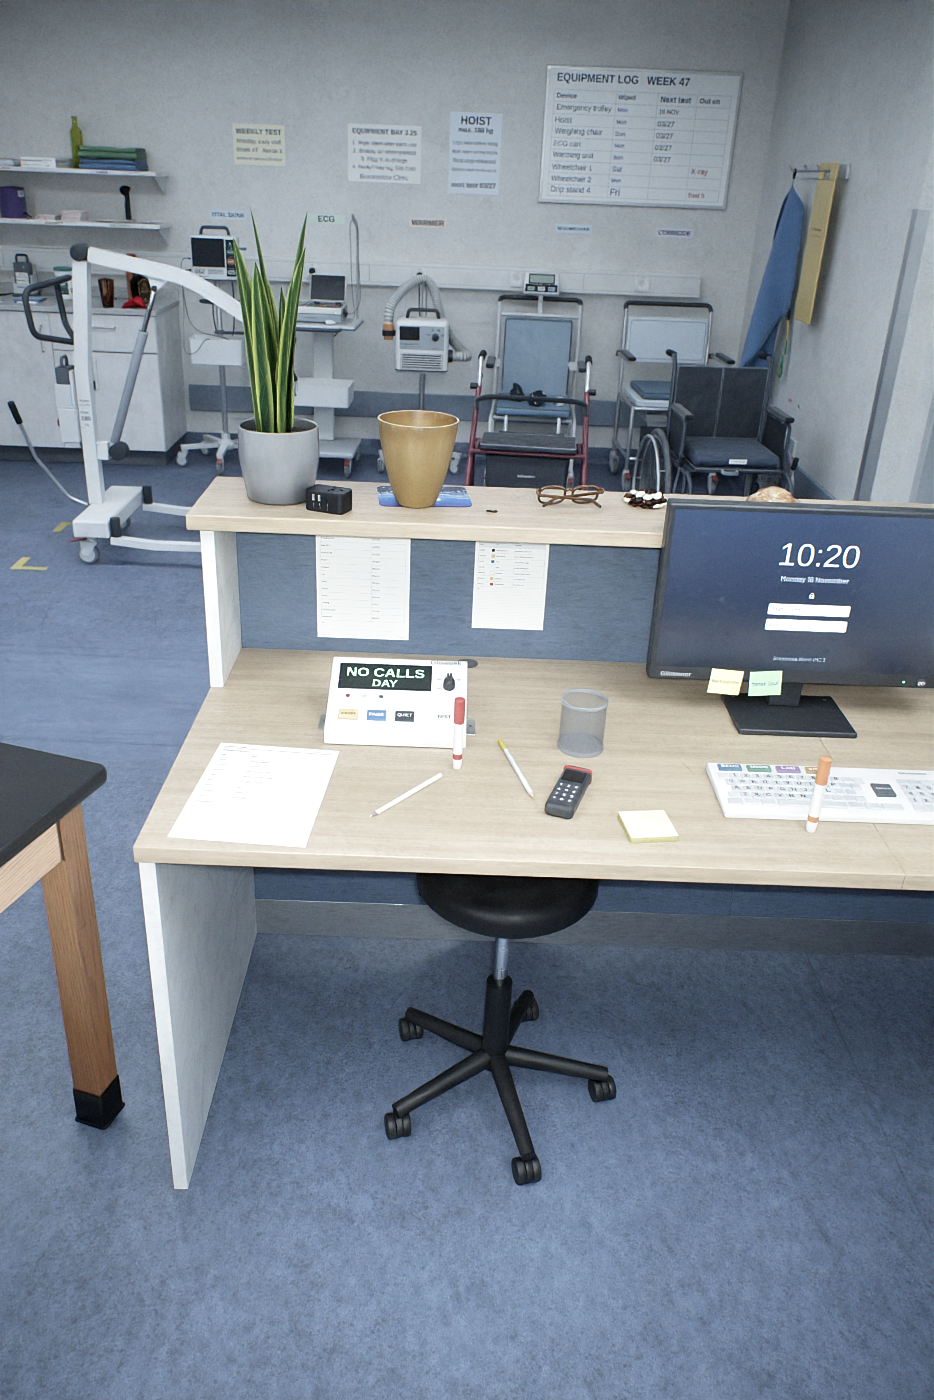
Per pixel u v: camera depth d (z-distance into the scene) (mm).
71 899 1809
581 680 2179
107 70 6030
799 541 1898
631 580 2192
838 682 2018
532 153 6192
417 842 1633
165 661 3974
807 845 1665
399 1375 1655
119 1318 1720
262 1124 2077
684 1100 2170
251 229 6381
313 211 6336
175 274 4570
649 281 6420
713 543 1901
